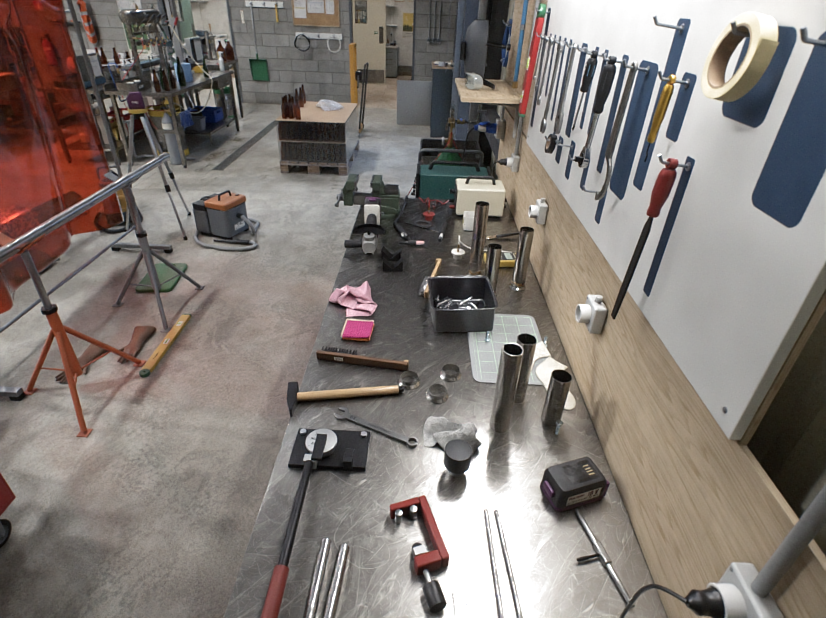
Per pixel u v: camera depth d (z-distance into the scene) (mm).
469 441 1151
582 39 1421
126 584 1740
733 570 651
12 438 2280
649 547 943
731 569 653
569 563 948
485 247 2151
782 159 612
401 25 12740
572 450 1188
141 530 1915
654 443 941
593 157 1289
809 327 588
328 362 1442
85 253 3878
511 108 2636
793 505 754
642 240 896
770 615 600
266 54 8898
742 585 633
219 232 4144
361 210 2474
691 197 815
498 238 2237
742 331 674
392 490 1075
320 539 973
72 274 3145
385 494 1066
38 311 3171
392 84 11931
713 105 764
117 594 1710
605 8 1247
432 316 1617
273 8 8509
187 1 9564
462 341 1553
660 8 951
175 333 2981
